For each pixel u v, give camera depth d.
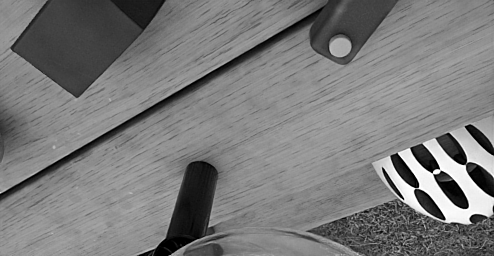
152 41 0.305
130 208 0.419
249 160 0.367
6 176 0.406
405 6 0.274
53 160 0.388
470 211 0.608
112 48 0.253
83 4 0.237
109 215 0.429
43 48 0.257
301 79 0.314
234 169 0.375
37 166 0.394
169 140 0.361
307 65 0.306
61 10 0.240
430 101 0.315
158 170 0.384
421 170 0.591
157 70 0.320
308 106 0.328
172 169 0.382
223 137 0.354
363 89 0.314
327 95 0.320
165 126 0.352
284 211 0.846
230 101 0.331
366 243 1.560
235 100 0.330
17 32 0.310
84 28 0.246
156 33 0.301
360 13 0.237
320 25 0.250
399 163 0.622
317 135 0.344
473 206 0.602
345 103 0.323
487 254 1.542
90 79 0.268
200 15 0.290
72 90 0.275
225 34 0.297
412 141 0.339
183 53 0.309
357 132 0.339
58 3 0.238
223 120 0.343
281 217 0.857
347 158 0.356
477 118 0.321
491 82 0.302
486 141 0.587
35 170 0.398
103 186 0.403
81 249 0.469
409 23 0.281
